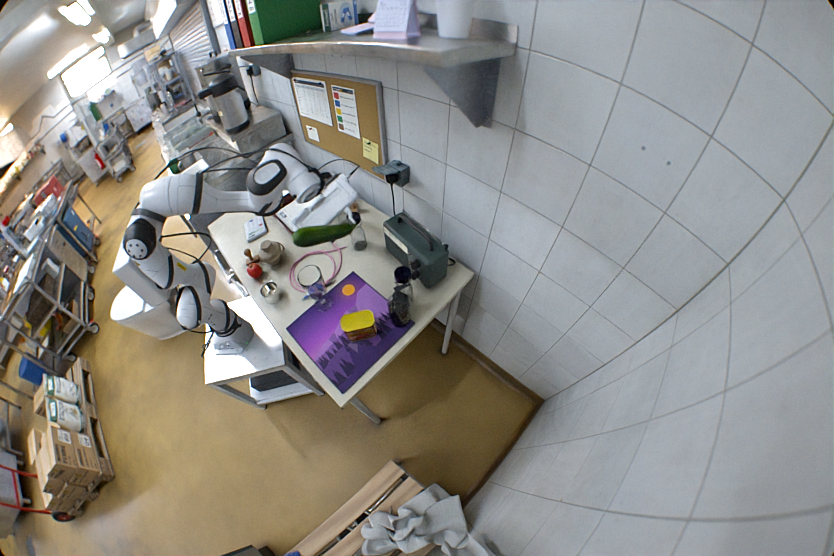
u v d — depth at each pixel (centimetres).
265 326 111.8
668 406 37.0
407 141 89.2
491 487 101.2
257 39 60.0
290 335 89.1
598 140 47.7
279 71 96.5
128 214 259.9
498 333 128.1
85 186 362.5
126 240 47.5
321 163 143.0
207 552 85.1
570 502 44.4
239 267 105.7
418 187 101.7
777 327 17.7
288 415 140.6
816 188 12.2
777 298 19.4
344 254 108.4
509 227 83.6
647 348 61.2
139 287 117.5
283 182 66.8
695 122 29.8
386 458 129.6
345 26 59.3
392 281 101.1
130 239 47.9
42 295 101.2
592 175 54.0
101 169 329.9
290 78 102.8
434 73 43.0
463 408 144.7
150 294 125.5
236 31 63.7
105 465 92.5
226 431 131.3
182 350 158.8
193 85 241.4
